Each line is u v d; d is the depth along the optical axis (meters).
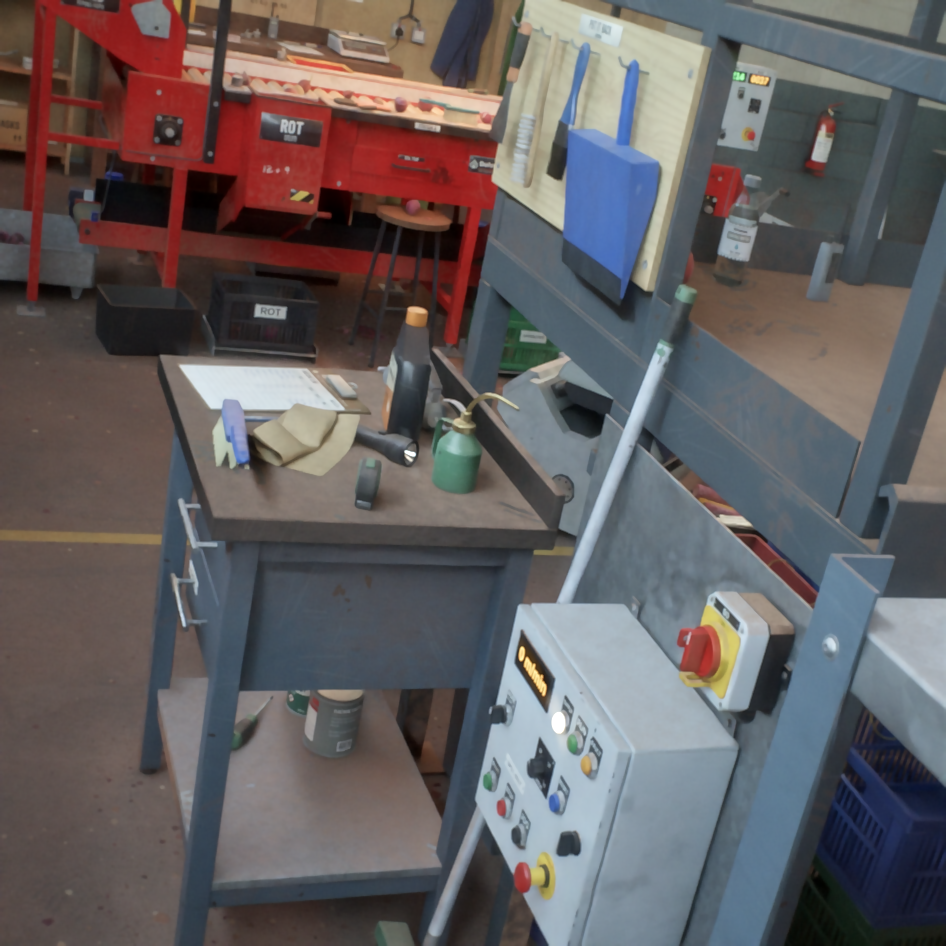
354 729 2.695
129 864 2.601
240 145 5.364
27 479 4.041
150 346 5.224
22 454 4.194
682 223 2.018
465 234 5.854
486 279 2.703
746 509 1.792
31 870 2.532
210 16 8.007
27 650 3.204
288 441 2.217
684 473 4.463
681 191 1.996
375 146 5.549
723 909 0.709
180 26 5.157
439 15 8.480
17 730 2.914
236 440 2.067
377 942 2.543
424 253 6.176
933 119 10.040
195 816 2.227
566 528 4.419
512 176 2.559
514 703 1.939
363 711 2.866
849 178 10.006
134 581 3.609
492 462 2.405
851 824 2.552
